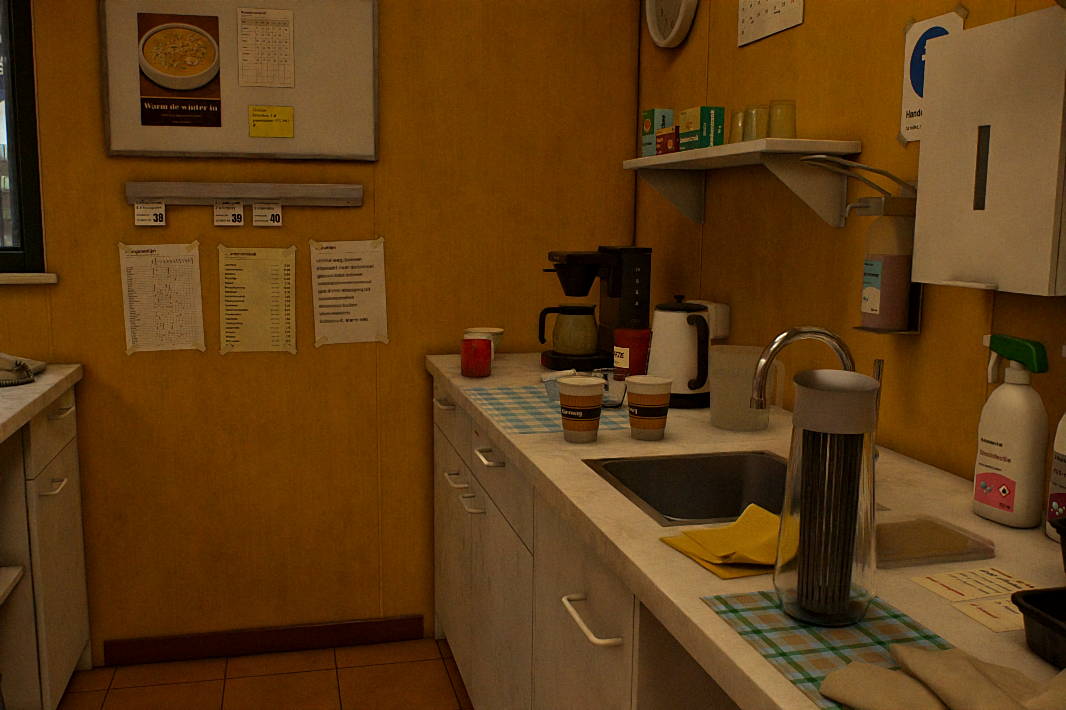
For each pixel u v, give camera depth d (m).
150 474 2.772
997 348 1.332
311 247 2.785
